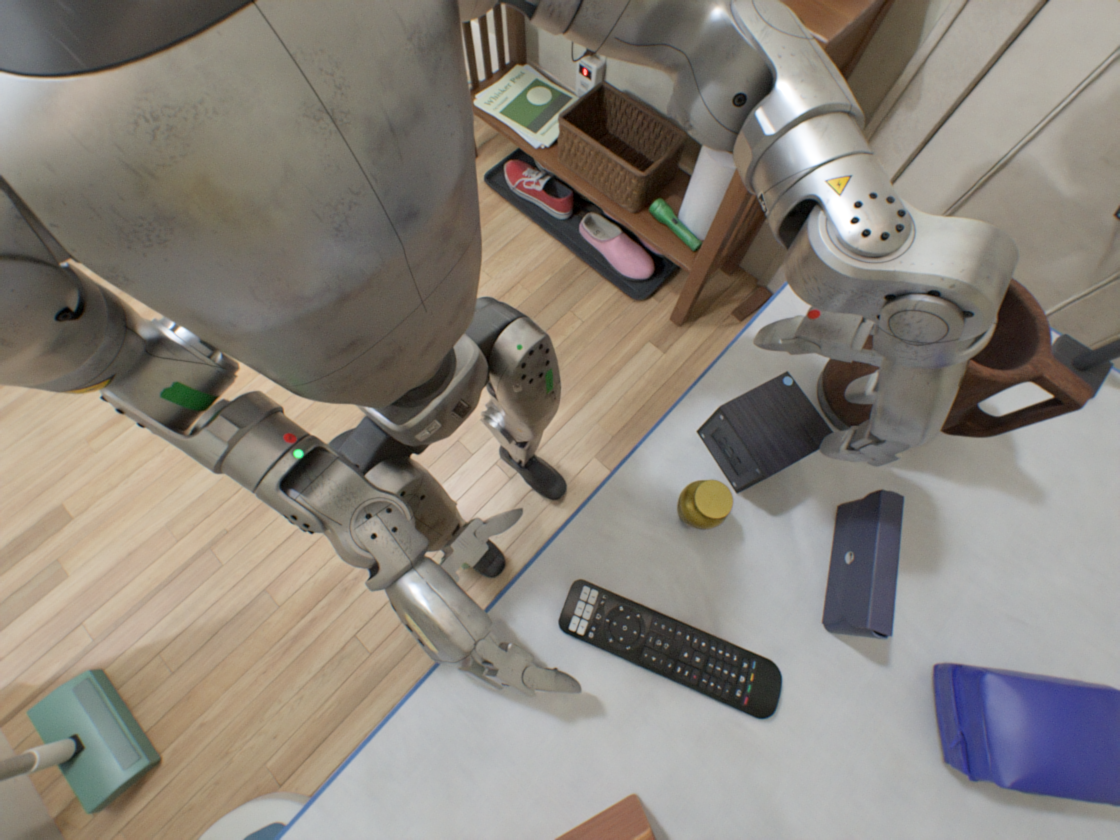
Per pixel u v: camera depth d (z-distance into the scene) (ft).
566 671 1.527
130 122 0.545
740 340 1.940
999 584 1.634
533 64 4.998
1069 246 2.967
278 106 0.621
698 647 1.504
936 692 1.462
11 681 3.537
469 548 1.360
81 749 3.176
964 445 1.801
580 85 4.561
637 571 1.633
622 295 4.737
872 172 0.819
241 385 4.359
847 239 0.804
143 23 0.526
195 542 3.887
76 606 3.714
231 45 0.571
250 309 0.756
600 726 1.477
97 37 0.515
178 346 1.088
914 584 1.630
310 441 1.221
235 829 3.041
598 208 5.062
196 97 0.568
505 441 3.018
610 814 1.360
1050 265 3.103
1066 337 1.920
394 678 3.576
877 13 2.632
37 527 3.912
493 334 1.912
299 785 3.344
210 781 3.345
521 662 1.229
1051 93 2.541
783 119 0.870
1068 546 1.680
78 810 3.279
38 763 2.916
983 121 2.812
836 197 0.818
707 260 3.719
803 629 1.578
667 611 1.591
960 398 1.386
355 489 1.228
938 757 1.461
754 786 1.430
